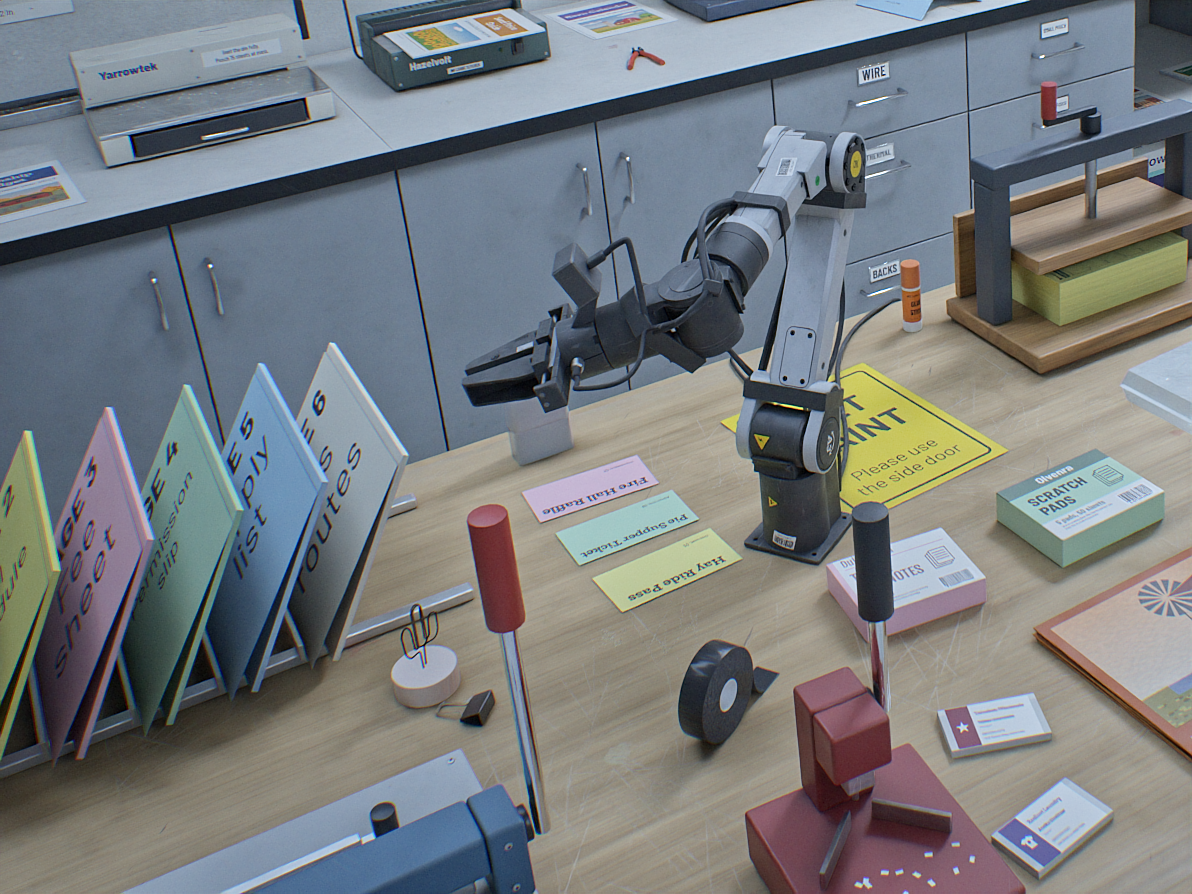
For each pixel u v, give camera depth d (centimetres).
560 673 143.6
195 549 141.2
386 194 283.8
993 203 189.6
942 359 195.1
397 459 143.2
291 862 116.5
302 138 290.2
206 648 145.5
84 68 290.6
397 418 298.8
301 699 142.5
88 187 272.6
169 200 264.2
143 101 296.3
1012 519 159.3
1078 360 192.7
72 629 142.1
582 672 143.6
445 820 111.9
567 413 178.8
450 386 302.7
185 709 142.2
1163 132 200.6
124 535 137.6
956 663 141.5
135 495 138.8
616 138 305.2
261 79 305.1
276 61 308.7
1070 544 153.2
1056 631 143.0
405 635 150.3
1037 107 360.5
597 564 159.1
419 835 110.8
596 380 319.9
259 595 143.1
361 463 149.3
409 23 326.3
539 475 175.7
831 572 150.7
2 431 261.1
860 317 207.4
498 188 295.2
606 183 307.1
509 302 303.9
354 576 145.3
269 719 140.2
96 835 128.2
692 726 130.6
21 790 133.7
